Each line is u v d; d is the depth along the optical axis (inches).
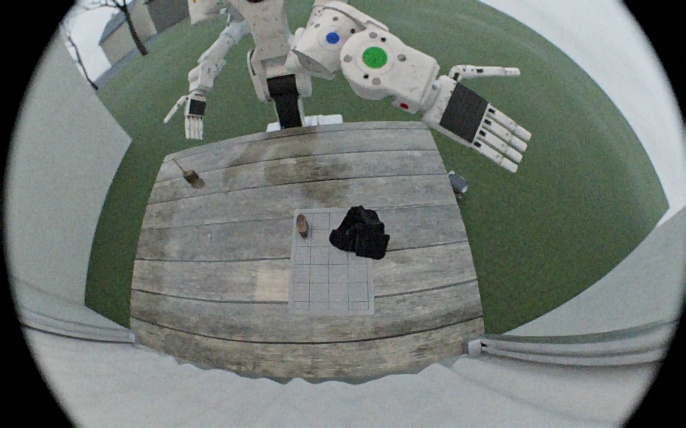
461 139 10.49
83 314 26.41
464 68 9.02
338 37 8.26
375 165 27.31
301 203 25.01
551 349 7.81
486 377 11.33
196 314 19.05
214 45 21.06
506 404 6.15
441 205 24.85
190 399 8.53
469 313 19.35
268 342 18.37
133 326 17.00
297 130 30.30
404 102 9.73
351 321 19.51
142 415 3.92
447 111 9.78
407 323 19.30
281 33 19.91
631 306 10.78
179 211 24.70
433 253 22.35
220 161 28.21
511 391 7.82
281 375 16.90
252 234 23.35
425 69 7.84
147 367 11.26
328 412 10.17
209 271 21.33
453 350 17.75
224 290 20.49
